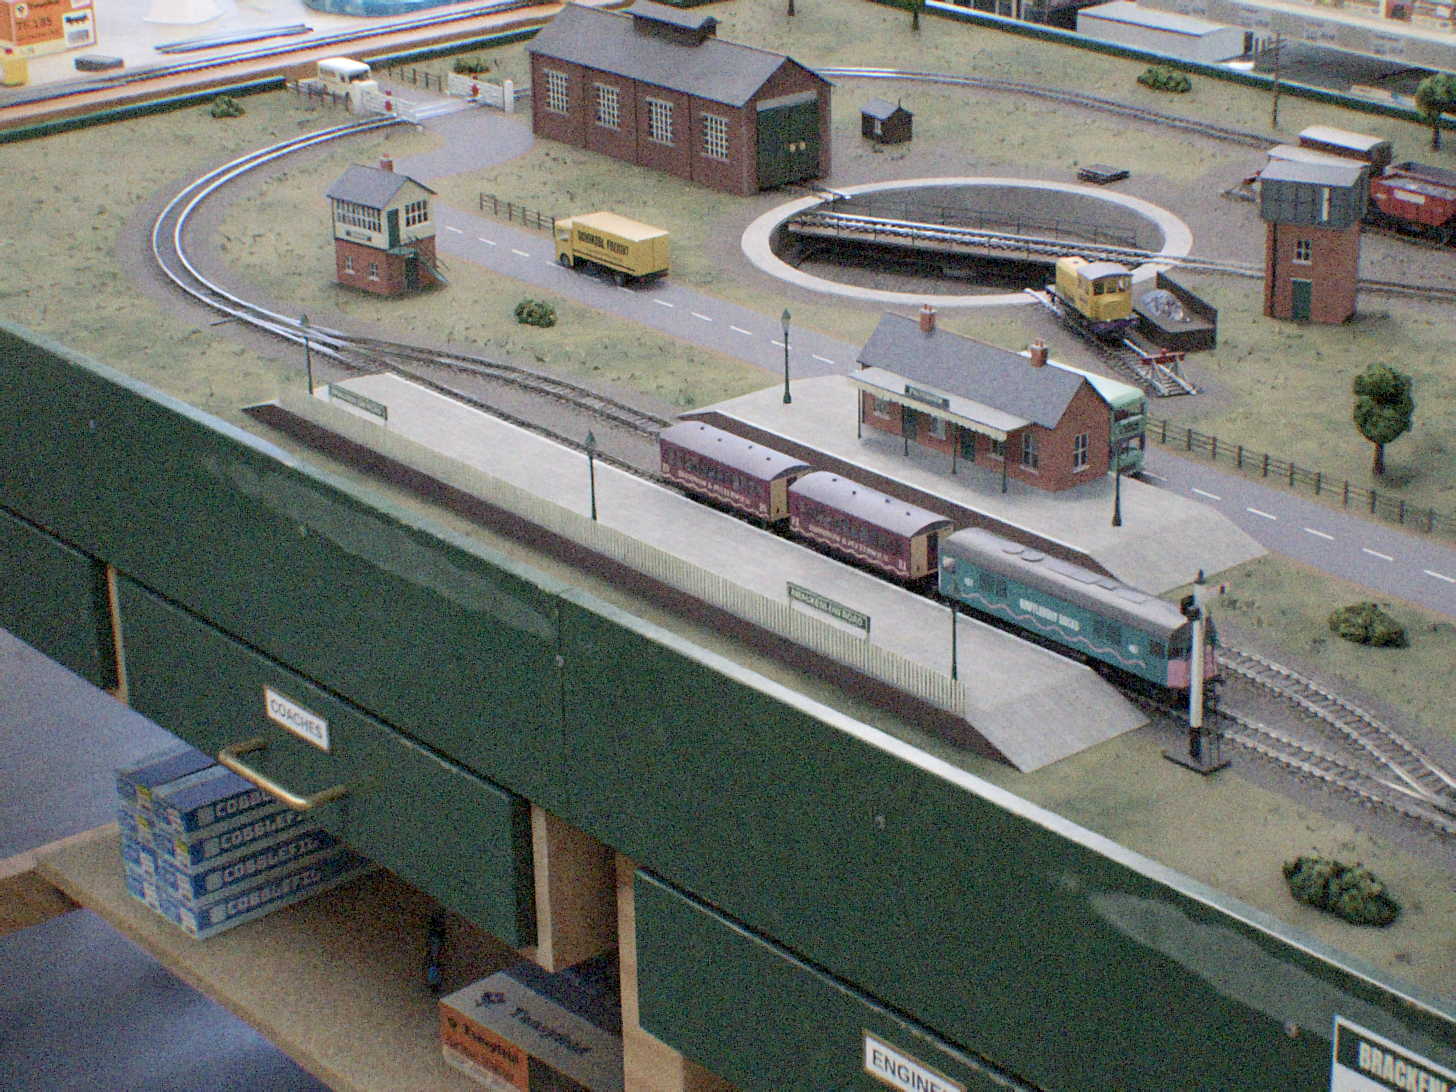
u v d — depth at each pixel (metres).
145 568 2.197
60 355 2.218
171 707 2.222
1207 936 1.439
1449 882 1.470
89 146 2.806
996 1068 1.595
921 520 1.777
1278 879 1.477
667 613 1.789
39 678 3.795
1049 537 1.841
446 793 1.949
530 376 2.182
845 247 2.511
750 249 2.455
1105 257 2.411
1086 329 2.232
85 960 3.148
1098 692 1.651
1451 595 1.784
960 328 2.262
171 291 2.391
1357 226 2.254
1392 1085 1.368
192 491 2.112
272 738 2.113
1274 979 1.411
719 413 2.060
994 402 1.928
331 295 2.372
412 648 1.936
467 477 1.934
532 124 2.810
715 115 2.603
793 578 1.792
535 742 1.852
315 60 3.032
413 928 2.784
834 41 3.125
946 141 2.753
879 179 2.642
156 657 2.220
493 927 1.947
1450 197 2.397
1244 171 2.639
